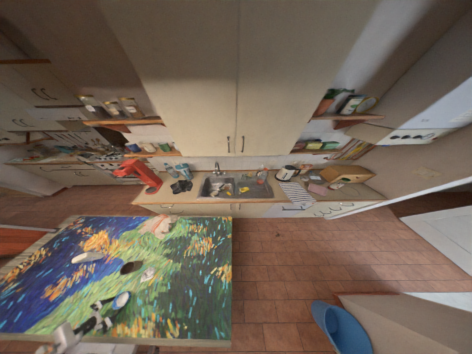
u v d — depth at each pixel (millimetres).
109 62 552
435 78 504
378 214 1664
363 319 772
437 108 529
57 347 362
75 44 502
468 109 534
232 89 438
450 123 595
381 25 466
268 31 321
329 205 1100
